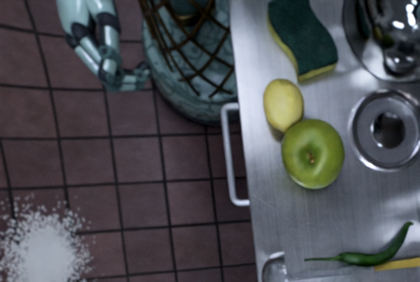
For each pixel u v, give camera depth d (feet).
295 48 2.008
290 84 1.906
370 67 2.134
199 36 4.185
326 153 1.818
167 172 4.723
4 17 4.432
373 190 2.183
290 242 2.108
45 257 4.509
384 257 2.112
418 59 1.987
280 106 1.900
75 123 4.539
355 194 2.166
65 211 4.539
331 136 1.826
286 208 2.101
